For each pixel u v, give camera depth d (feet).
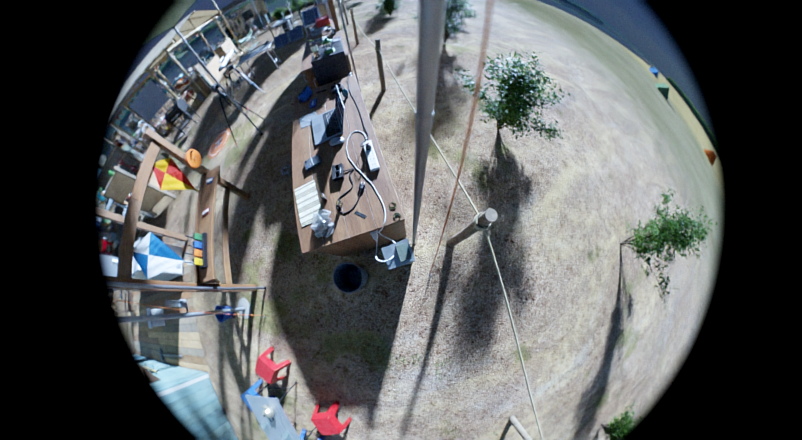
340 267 4.841
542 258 5.685
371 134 4.211
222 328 4.505
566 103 8.770
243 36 20.073
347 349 4.784
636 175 7.087
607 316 4.559
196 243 2.899
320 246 3.378
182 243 5.669
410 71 8.990
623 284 4.943
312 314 5.138
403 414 3.890
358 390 4.231
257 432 2.704
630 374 3.011
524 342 4.705
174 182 2.680
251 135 7.817
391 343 4.905
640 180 6.965
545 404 3.547
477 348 4.772
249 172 6.976
